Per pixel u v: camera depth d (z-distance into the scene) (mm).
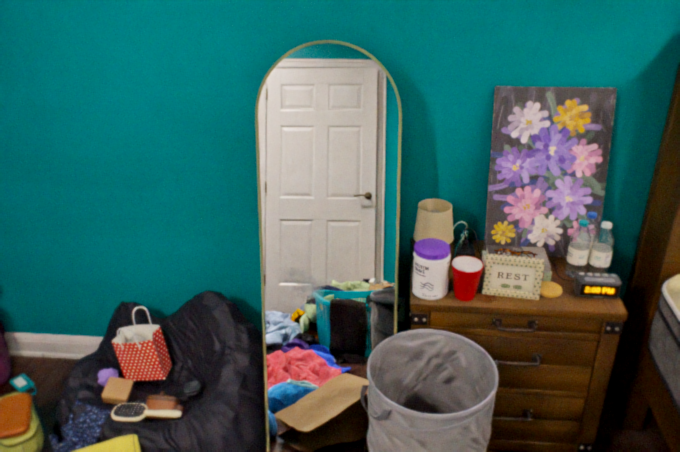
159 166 2328
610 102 2028
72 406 2209
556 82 2045
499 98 2059
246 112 2197
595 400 2049
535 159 2098
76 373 2321
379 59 2067
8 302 2702
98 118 2263
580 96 2033
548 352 1984
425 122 2150
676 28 1934
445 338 1946
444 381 2023
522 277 1929
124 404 2170
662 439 2318
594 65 2009
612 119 2041
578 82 2038
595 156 2077
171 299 2608
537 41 1992
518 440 2168
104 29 2111
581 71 2021
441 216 2034
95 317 2693
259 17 2043
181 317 2388
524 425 2134
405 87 2101
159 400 2188
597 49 1985
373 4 1989
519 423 2132
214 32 2079
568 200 2122
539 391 2058
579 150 2077
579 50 1992
